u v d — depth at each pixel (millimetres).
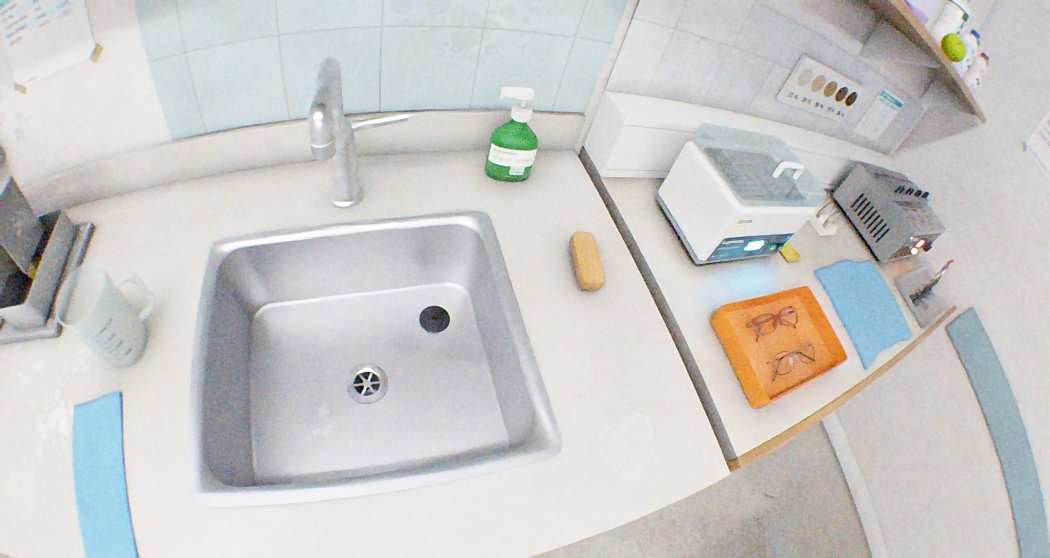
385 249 602
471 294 711
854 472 1410
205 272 451
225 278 485
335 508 349
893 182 880
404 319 665
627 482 437
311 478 481
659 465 457
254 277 548
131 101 383
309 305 633
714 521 1262
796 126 903
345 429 537
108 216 445
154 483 288
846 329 684
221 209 517
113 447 283
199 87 428
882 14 550
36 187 344
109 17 264
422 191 628
